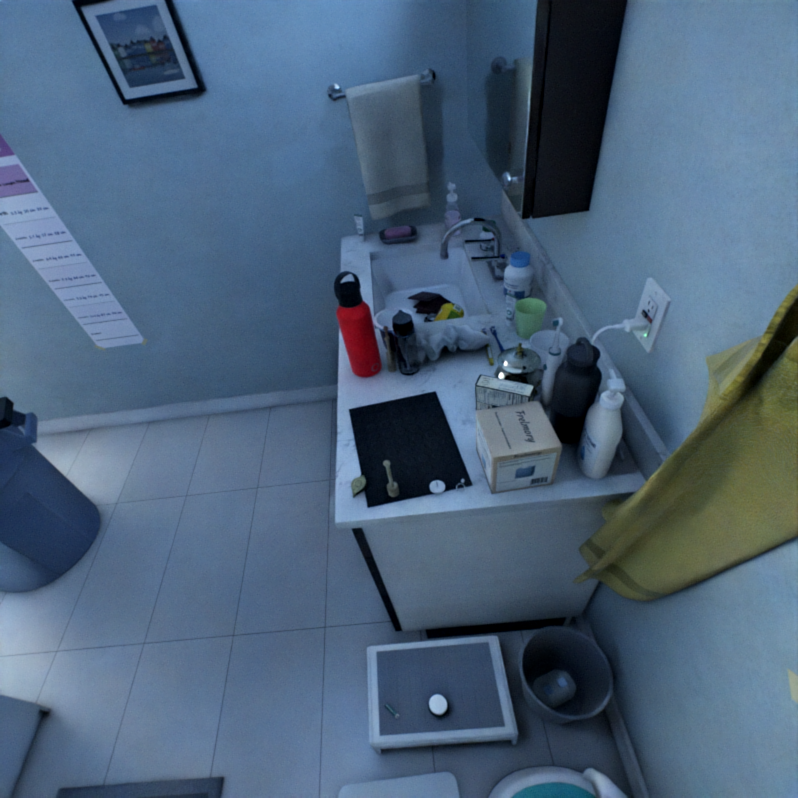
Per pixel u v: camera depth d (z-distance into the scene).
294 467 2.042
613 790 0.996
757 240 0.529
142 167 1.484
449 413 1.025
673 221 0.680
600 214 0.912
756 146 0.511
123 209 1.580
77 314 1.883
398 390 1.096
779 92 0.472
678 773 0.928
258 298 1.868
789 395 0.461
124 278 1.774
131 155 1.456
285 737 1.353
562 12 0.719
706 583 0.732
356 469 0.951
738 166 0.541
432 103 1.387
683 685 0.855
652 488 0.678
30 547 1.664
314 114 1.395
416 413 1.032
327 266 1.775
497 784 1.208
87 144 1.428
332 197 1.581
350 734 1.338
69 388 2.190
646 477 0.841
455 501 0.870
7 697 1.340
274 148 1.460
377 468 0.941
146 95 1.324
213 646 1.558
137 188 1.531
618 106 0.786
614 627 1.169
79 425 2.367
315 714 1.383
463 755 1.271
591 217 0.955
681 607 0.821
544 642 1.287
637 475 0.858
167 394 2.249
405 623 1.364
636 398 0.875
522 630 1.469
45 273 1.742
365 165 1.422
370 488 0.910
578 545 1.020
